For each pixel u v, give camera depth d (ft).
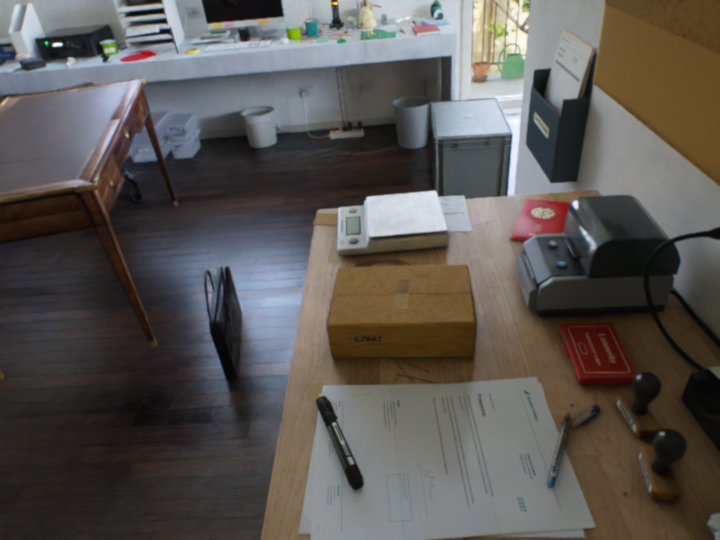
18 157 6.605
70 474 5.628
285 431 2.205
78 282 8.703
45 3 12.057
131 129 8.061
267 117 12.595
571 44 3.955
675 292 2.612
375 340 2.441
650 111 1.849
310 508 1.910
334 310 2.498
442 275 2.653
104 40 11.749
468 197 9.487
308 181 11.155
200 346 7.137
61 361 7.130
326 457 2.079
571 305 2.568
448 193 9.465
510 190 10.044
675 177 2.692
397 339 2.428
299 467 2.057
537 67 4.936
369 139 12.827
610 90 2.161
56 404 6.485
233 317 6.776
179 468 5.572
